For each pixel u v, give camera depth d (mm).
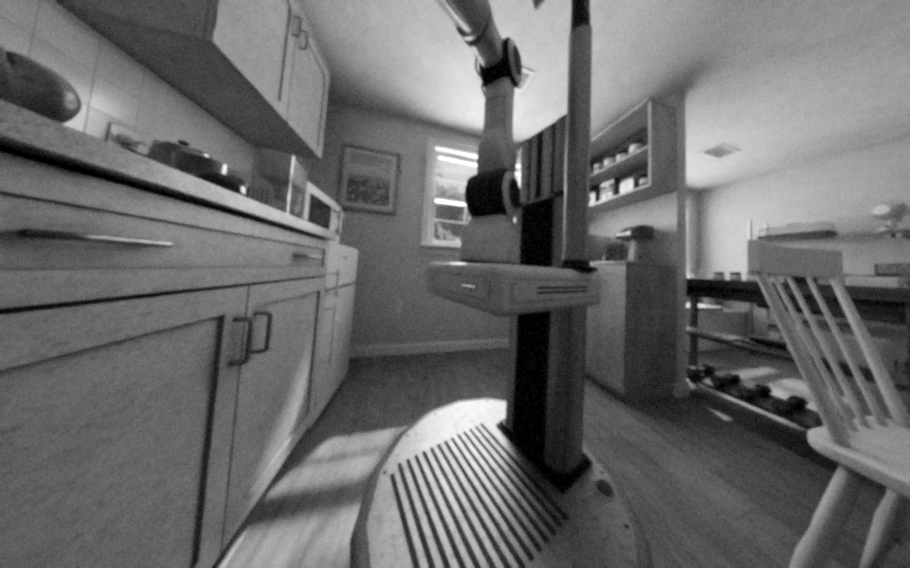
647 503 696
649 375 1284
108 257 268
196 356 386
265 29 837
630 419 1108
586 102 446
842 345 543
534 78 1412
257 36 802
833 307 912
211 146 982
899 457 390
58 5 546
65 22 559
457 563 354
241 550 535
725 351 2263
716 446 950
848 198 1944
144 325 303
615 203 1724
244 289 477
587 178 440
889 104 1420
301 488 691
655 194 1491
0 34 474
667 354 1338
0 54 193
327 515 621
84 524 260
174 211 332
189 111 880
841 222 1972
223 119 995
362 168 1739
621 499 469
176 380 355
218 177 411
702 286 1338
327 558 530
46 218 220
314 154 1291
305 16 1119
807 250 610
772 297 503
